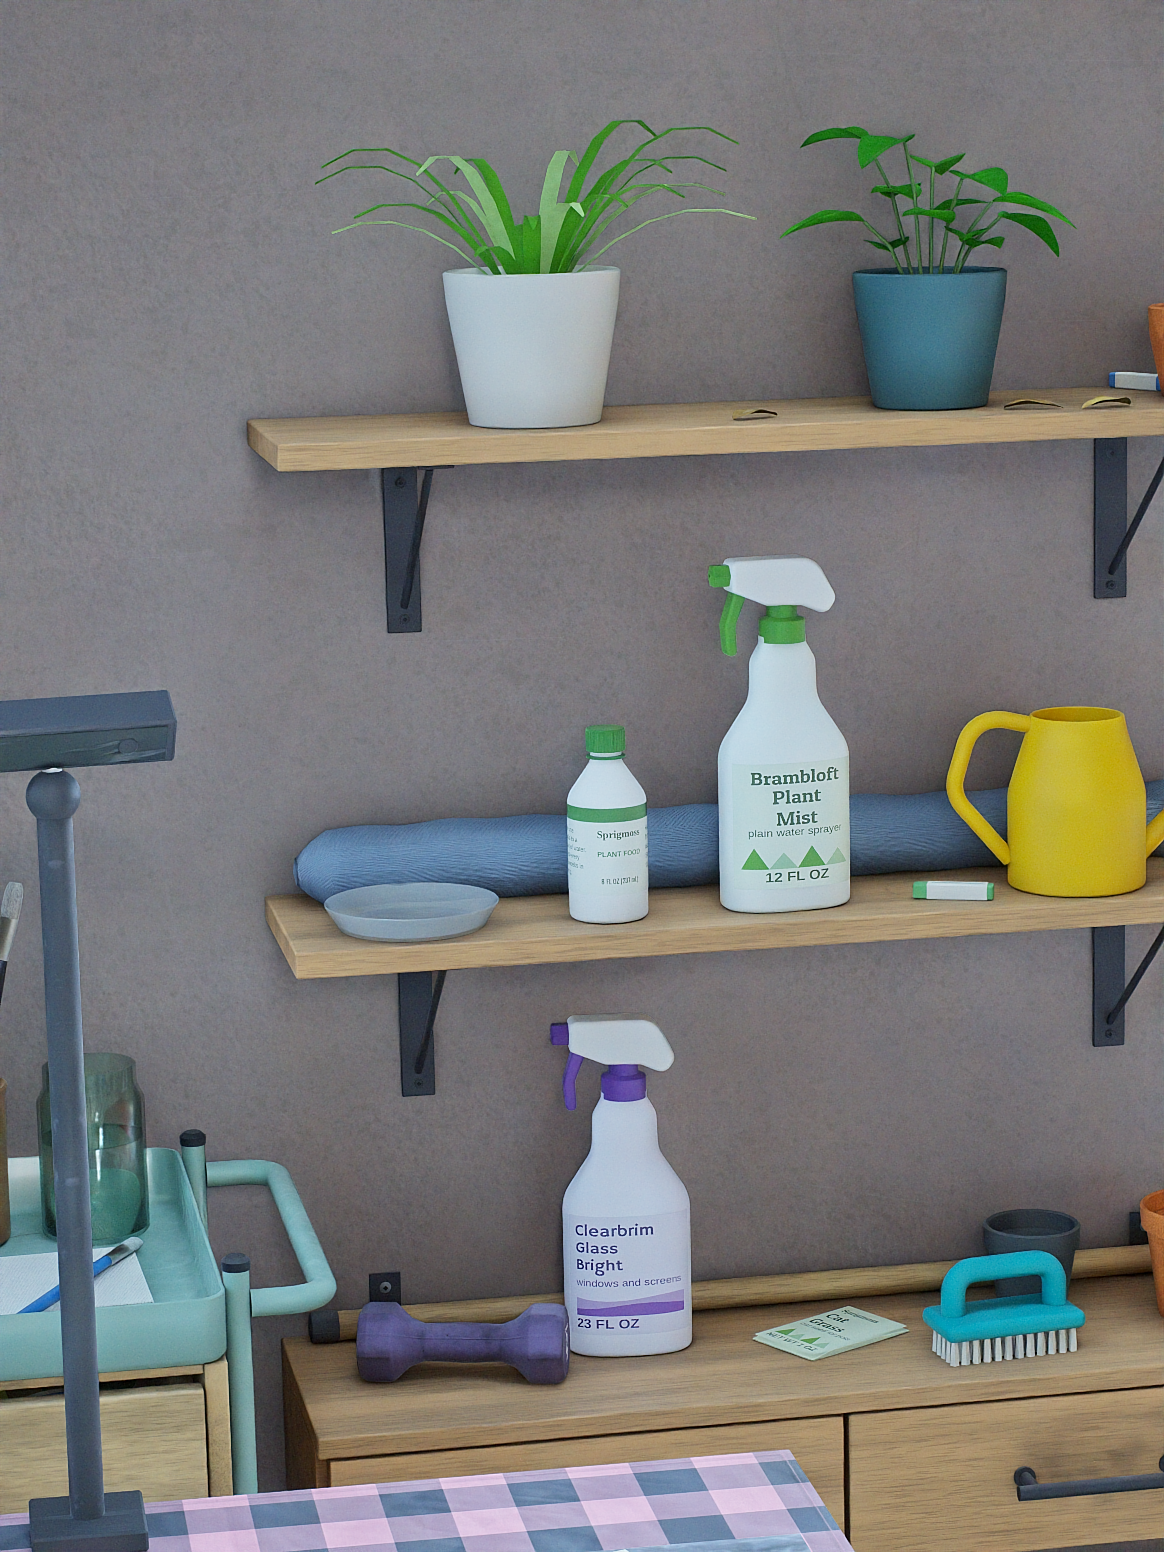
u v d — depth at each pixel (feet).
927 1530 9.028
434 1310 9.372
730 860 8.876
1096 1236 9.777
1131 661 9.524
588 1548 6.460
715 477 9.238
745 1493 6.693
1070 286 9.325
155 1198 9.081
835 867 8.905
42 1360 7.890
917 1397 8.958
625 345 9.139
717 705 9.338
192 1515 6.647
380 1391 8.997
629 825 8.764
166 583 9.027
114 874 9.124
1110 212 9.312
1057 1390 9.024
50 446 8.919
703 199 9.113
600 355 8.620
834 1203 9.624
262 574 9.067
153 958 9.178
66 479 8.939
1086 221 9.304
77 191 8.829
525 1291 9.507
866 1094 9.589
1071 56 9.225
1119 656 9.516
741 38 9.063
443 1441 8.751
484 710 9.228
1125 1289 9.623
